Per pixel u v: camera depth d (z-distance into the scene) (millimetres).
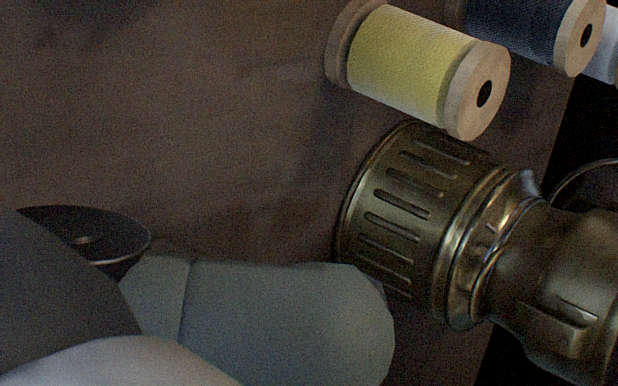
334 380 105
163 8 287
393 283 391
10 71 254
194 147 317
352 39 351
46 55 261
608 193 409
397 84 341
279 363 105
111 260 105
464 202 378
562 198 423
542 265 366
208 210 332
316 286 107
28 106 262
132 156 297
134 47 284
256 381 105
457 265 373
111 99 284
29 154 267
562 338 350
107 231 111
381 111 392
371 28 346
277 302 106
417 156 392
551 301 359
